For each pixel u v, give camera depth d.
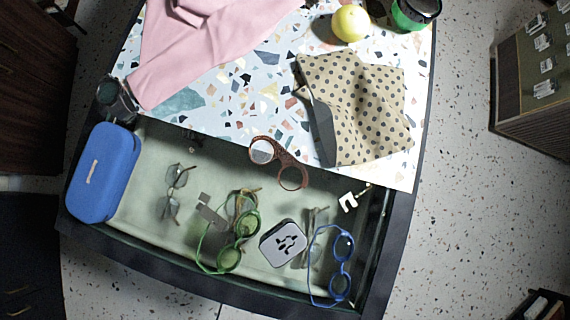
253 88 0.476
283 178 0.566
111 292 1.181
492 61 1.453
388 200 0.454
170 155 0.573
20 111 0.952
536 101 0.988
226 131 0.461
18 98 0.938
